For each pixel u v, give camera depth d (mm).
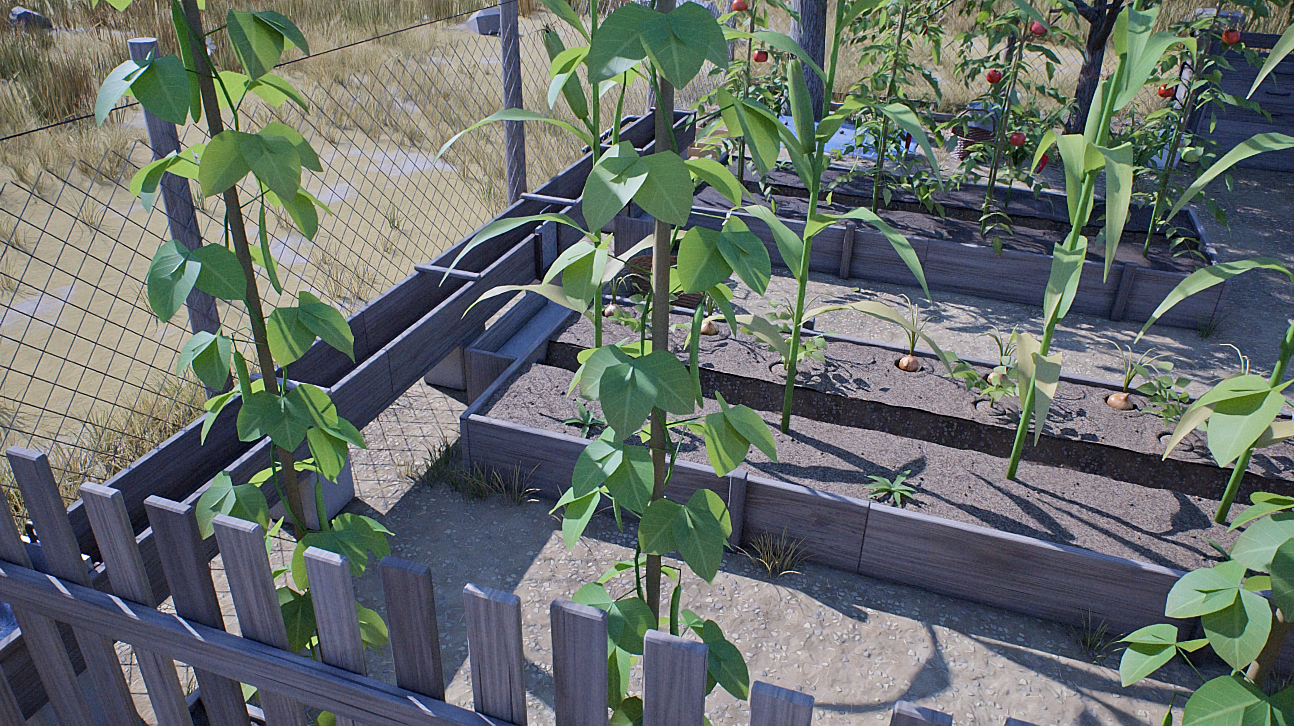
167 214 2508
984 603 2476
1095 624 2390
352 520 1420
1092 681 2256
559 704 1163
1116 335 3928
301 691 1297
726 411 1078
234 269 1145
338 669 1280
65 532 1373
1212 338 3925
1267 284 4454
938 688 2225
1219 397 934
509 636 1135
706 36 812
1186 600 994
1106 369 3660
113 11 9604
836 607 2457
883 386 3070
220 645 1315
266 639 1317
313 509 2634
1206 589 984
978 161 6145
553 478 2790
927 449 2739
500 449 2808
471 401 3281
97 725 2014
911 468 2657
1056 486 2593
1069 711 2174
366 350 3066
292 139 1147
